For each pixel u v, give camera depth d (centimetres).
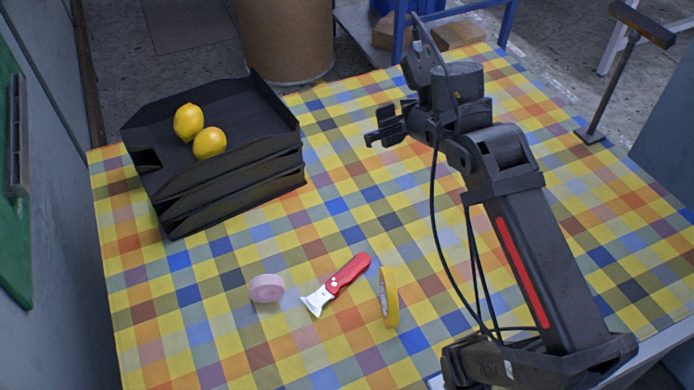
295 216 115.1
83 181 174.9
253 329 96.7
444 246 109.3
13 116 108.1
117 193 120.2
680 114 139.5
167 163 107.0
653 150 151.6
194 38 334.7
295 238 111.0
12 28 146.2
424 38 295.8
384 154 128.4
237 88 121.8
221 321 97.9
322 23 281.5
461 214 115.2
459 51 159.1
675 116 141.1
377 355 93.1
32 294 92.9
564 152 128.4
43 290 103.8
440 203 117.4
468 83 56.3
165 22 348.9
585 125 133.6
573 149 129.1
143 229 113.0
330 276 104.5
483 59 156.1
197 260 107.3
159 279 104.3
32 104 142.7
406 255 107.8
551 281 49.4
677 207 116.0
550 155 127.7
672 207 116.0
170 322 97.8
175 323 97.6
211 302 100.6
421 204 117.2
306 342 94.9
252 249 109.1
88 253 149.3
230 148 109.9
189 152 109.2
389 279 90.4
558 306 48.7
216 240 110.8
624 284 102.6
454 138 57.6
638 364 93.8
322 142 131.5
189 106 108.1
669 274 104.0
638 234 111.0
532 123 135.9
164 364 92.2
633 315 97.9
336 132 134.0
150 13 357.5
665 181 151.1
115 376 133.5
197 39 333.8
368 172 124.2
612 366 49.1
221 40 332.7
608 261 106.3
